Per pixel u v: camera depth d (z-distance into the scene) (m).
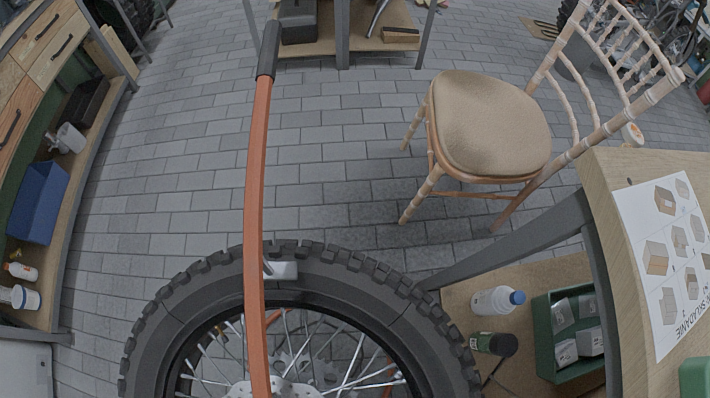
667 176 0.190
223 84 1.432
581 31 0.529
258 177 0.337
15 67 0.539
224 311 0.409
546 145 0.680
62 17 0.728
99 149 1.246
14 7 0.474
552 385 0.652
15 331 0.480
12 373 0.431
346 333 0.897
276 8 1.599
